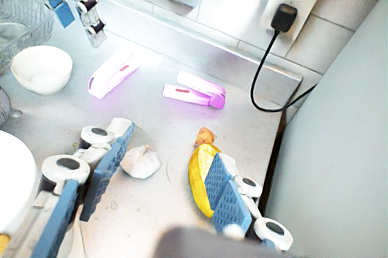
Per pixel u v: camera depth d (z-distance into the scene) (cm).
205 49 61.6
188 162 50.7
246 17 55.3
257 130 58.7
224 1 54.7
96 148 12.9
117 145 13.8
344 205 27.2
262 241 11.0
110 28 67.3
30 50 53.0
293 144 53.5
